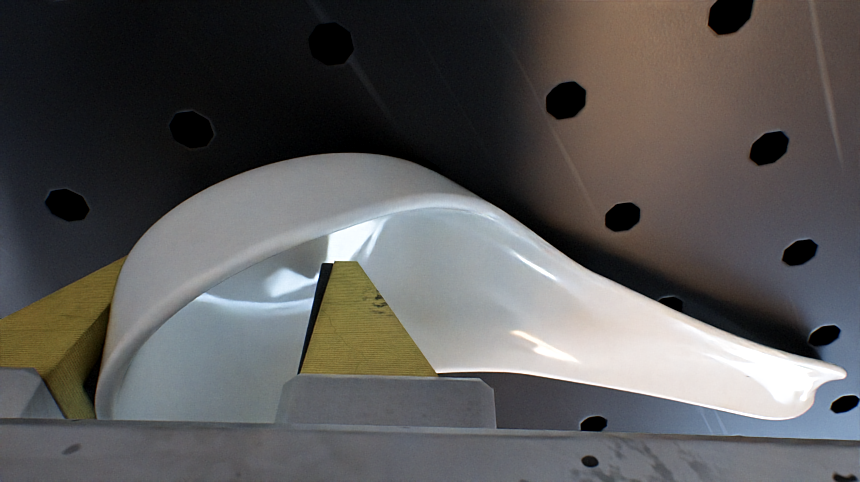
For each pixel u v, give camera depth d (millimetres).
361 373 74
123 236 107
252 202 74
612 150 103
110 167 99
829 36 94
